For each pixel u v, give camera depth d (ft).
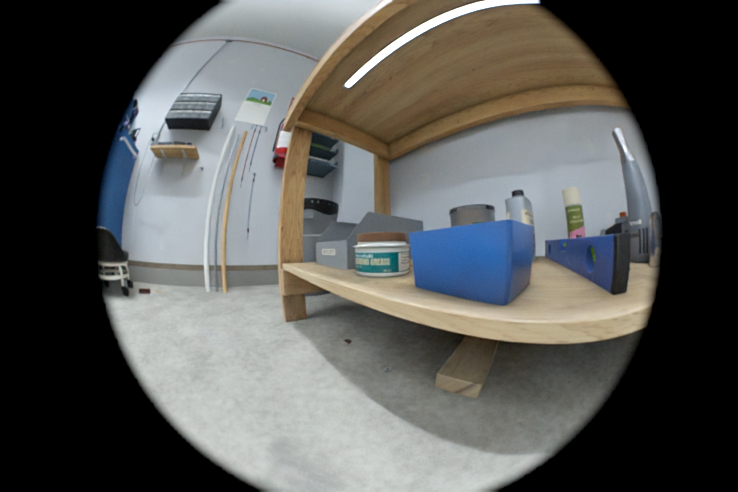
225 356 0.753
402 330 1.622
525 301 0.345
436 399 0.632
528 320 0.244
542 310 0.260
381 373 0.938
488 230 0.397
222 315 1.432
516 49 0.584
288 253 1.801
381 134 2.660
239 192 3.123
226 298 2.056
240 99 2.764
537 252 1.438
